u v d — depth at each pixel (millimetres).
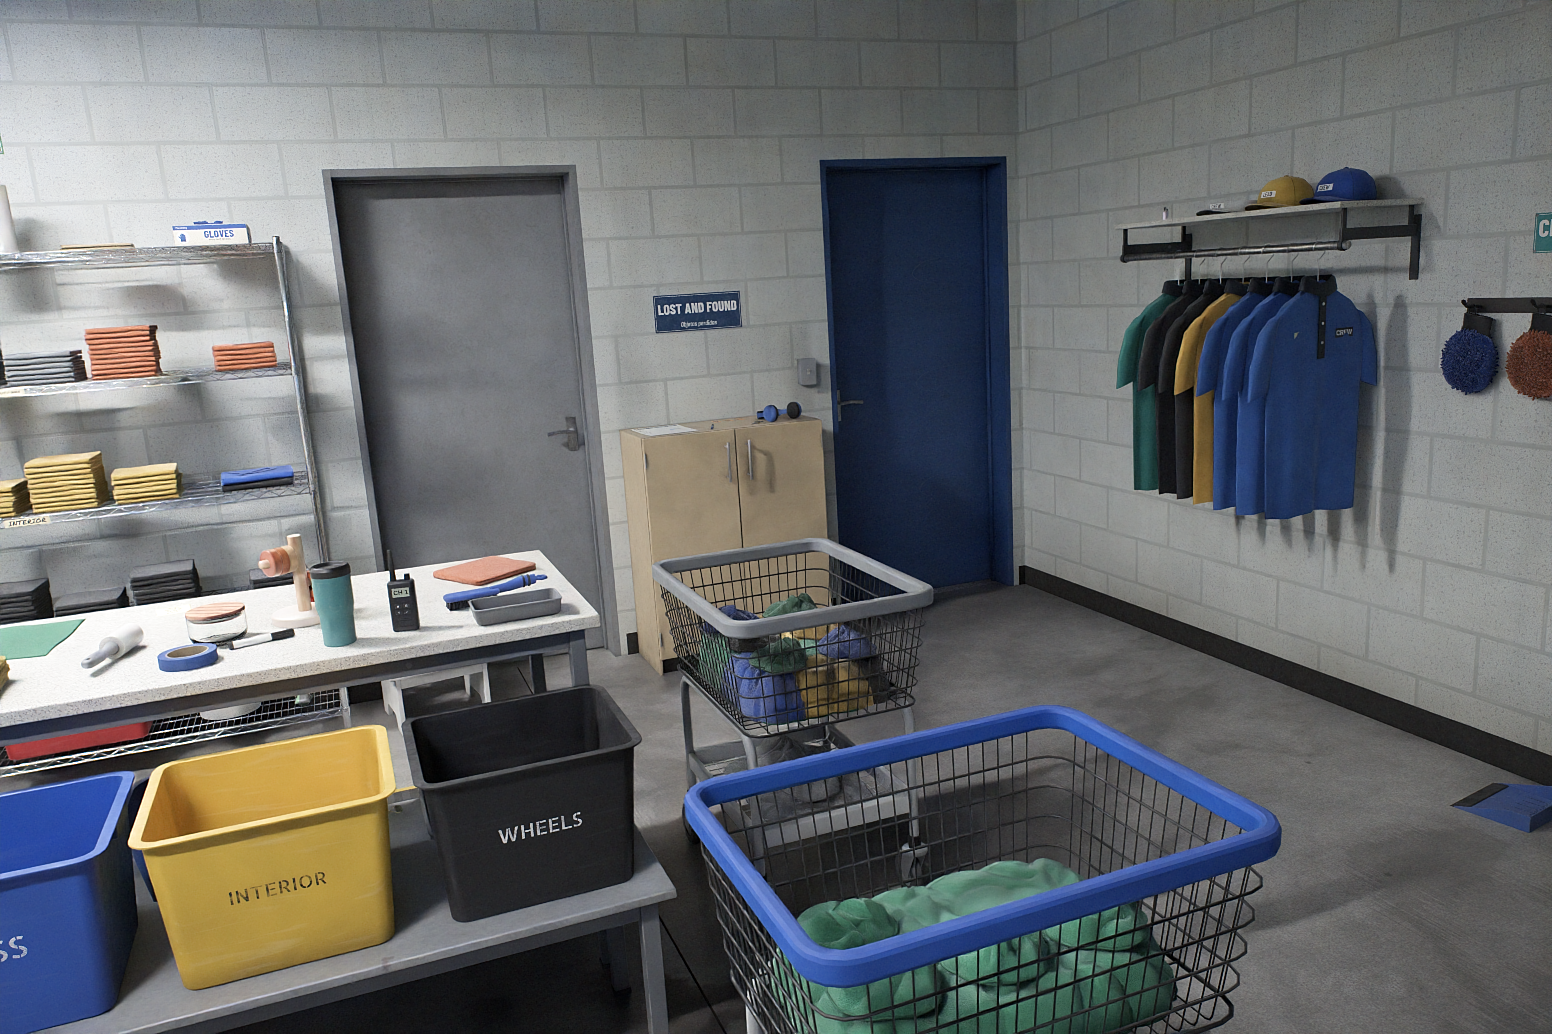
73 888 1871
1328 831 3224
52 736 2239
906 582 2884
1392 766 3601
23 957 1867
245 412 4386
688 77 4807
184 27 4095
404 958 2056
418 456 4808
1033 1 5205
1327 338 3596
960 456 5815
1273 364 3540
